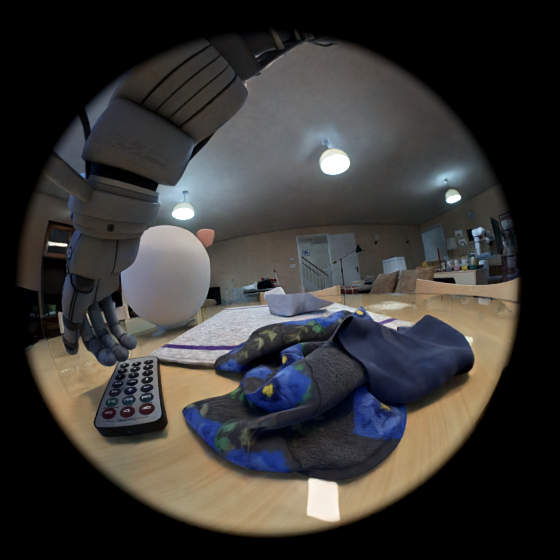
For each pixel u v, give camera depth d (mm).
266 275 3962
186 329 332
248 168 1490
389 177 1418
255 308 548
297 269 3815
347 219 3247
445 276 792
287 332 143
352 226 3528
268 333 146
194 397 96
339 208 2678
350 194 2102
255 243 4018
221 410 72
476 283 391
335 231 3623
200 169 1339
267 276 3957
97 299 73
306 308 369
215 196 1993
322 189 2023
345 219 3253
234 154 1219
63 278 656
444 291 296
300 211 2841
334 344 102
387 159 1078
